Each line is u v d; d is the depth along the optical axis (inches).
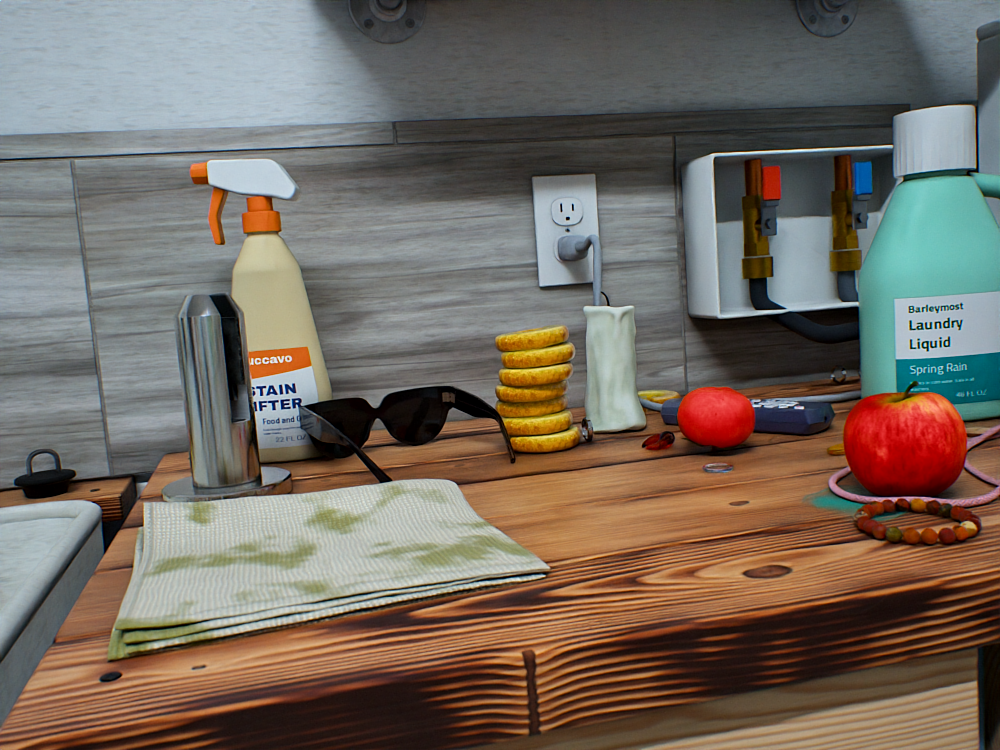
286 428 31.57
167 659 15.20
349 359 37.11
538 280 38.73
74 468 34.95
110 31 34.22
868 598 15.81
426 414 33.31
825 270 41.73
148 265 34.93
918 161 29.66
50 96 33.93
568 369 30.12
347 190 36.46
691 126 39.73
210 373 25.85
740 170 40.24
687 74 39.91
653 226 39.76
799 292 41.51
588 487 24.89
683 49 39.76
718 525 20.42
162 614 16.54
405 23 36.57
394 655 14.66
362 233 36.76
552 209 38.23
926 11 42.47
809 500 21.91
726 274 40.55
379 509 22.11
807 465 25.52
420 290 37.55
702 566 17.79
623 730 15.43
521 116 38.30
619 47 39.05
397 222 37.06
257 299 31.37
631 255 39.64
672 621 15.19
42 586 22.38
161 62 34.74
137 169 34.51
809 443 28.41
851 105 41.98
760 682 15.44
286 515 21.86
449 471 28.38
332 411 31.55
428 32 37.05
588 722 14.75
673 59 39.69
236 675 14.35
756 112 40.41
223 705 13.38
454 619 16.01
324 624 16.24
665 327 40.34
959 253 29.28
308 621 16.28
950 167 29.28
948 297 29.23
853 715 16.52
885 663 16.03
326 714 13.68
